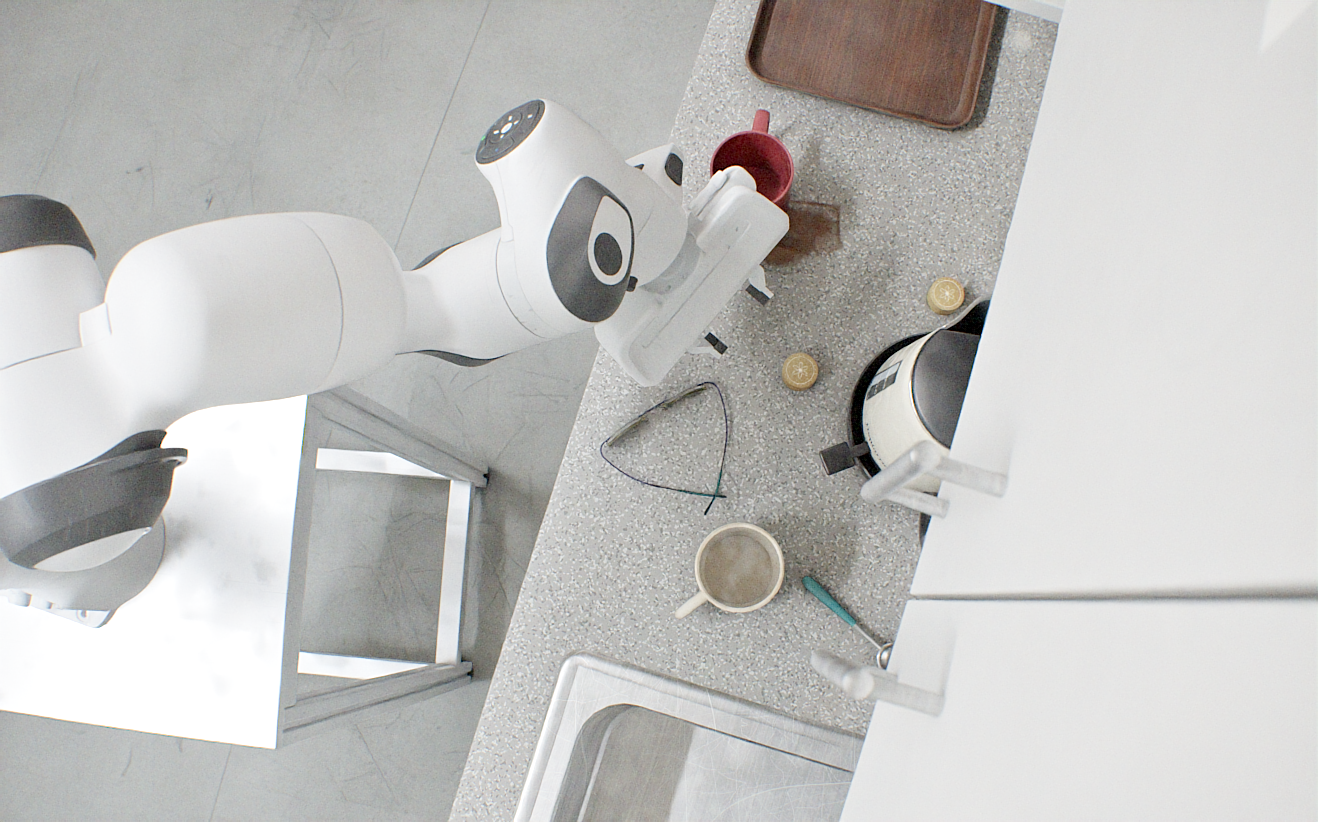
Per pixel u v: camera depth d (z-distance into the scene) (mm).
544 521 1177
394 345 704
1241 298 263
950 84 1218
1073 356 421
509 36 2215
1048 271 514
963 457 600
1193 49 361
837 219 1207
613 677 1152
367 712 1426
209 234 608
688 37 2202
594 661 1153
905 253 1200
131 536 619
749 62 1211
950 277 1171
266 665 1129
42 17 2266
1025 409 480
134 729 1125
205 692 1127
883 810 513
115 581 1097
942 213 1205
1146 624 265
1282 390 225
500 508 2096
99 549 603
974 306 978
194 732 1122
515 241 853
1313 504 197
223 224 623
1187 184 332
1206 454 259
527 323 872
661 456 1181
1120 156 430
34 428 574
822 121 1222
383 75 2214
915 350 992
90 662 1135
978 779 371
